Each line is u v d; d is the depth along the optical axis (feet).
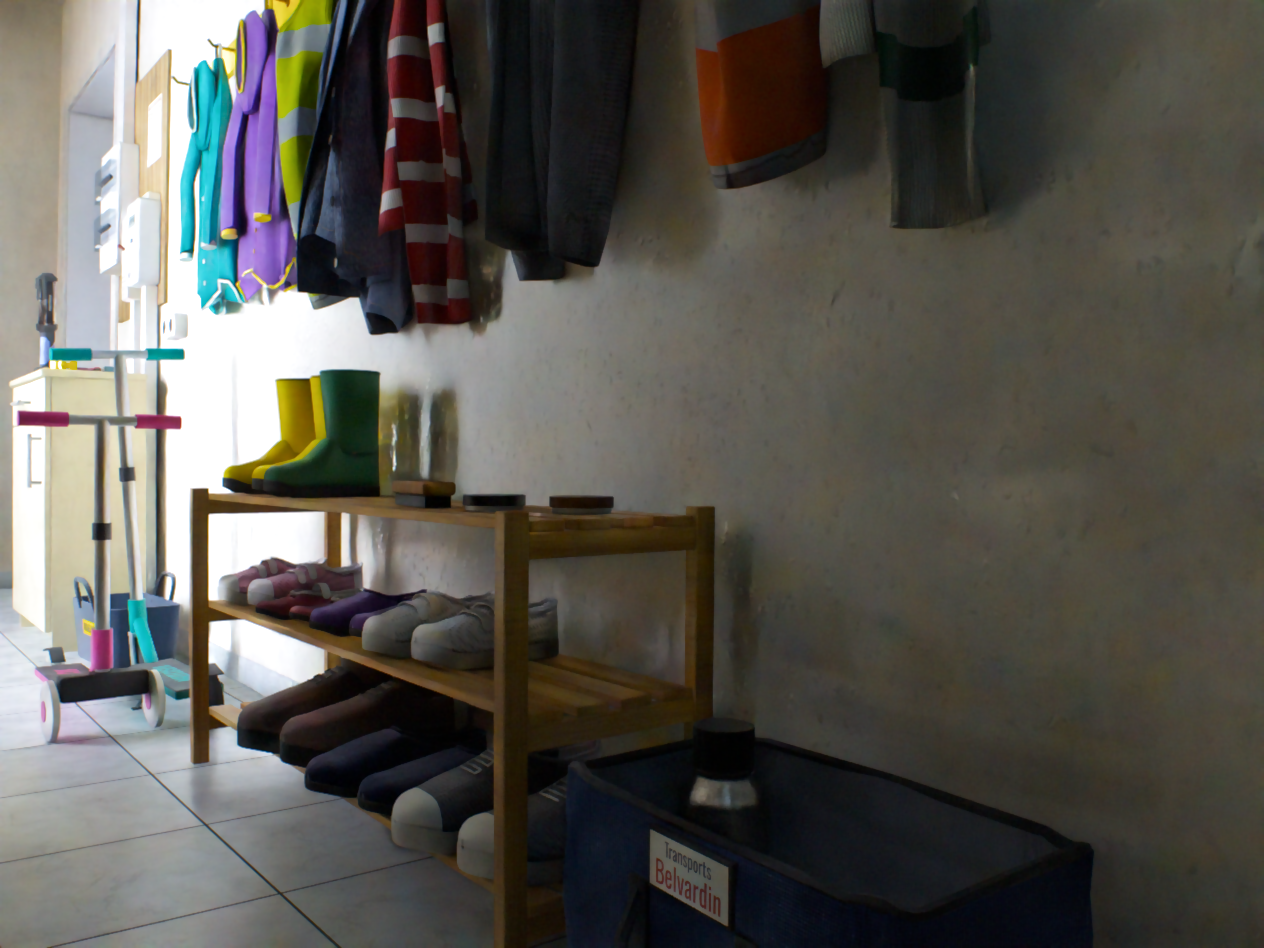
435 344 5.966
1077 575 2.966
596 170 4.325
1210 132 2.673
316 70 6.260
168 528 10.349
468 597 4.953
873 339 3.537
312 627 5.072
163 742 6.747
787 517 3.846
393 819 4.021
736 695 4.054
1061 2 2.994
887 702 3.490
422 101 5.550
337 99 5.707
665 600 4.386
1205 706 2.686
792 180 3.825
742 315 4.029
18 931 3.971
